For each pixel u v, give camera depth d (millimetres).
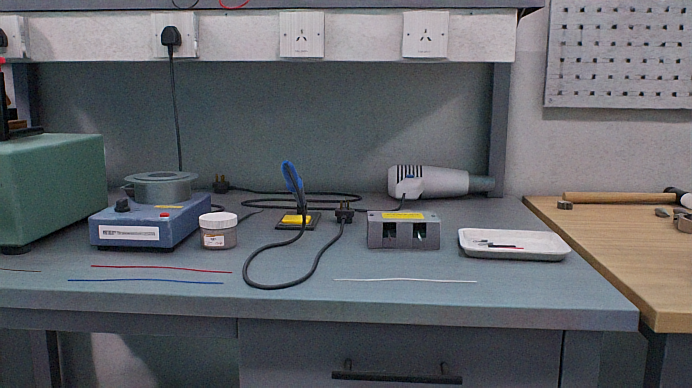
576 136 1409
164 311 765
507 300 744
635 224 1148
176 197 1035
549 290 780
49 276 823
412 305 735
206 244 956
